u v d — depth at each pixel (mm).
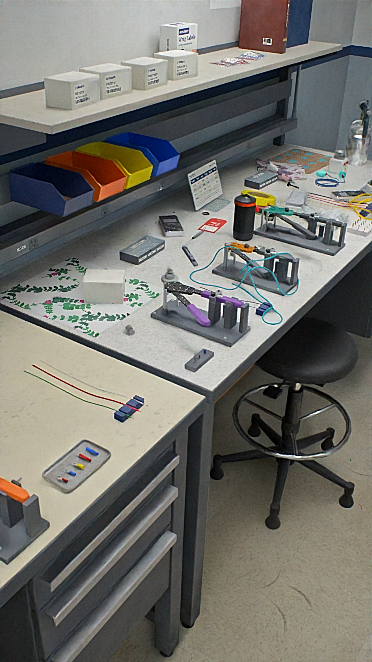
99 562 1239
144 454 1212
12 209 1773
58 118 1463
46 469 1154
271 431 2474
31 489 1124
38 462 1181
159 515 1372
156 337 1554
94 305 1671
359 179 2606
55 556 1121
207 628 1896
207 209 2271
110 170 1736
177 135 2199
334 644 1862
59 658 1223
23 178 1596
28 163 1769
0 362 1446
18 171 1642
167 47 2022
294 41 2511
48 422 1277
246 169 2665
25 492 1003
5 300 1680
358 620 1931
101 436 1247
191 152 2365
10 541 1013
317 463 2333
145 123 2152
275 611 1950
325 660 1820
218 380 1414
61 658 1223
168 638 1744
